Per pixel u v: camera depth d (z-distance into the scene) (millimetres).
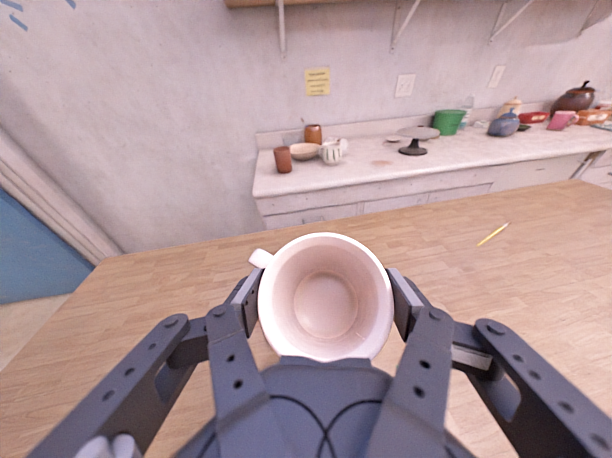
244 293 99
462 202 741
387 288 106
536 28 1123
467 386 316
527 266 492
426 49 1098
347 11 953
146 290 515
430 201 1012
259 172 959
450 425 283
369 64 1097
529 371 56
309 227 684
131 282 541
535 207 685
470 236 592
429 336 69
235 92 1075
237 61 998
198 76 1009
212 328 76
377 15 980
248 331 97
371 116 1268
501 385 70
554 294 429
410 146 1013
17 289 1429
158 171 1259
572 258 502
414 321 85
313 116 1212
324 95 1153
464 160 899
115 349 401
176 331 76
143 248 1602
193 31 909
